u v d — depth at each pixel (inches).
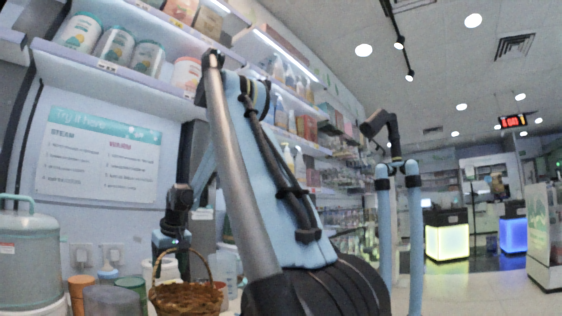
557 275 43.61
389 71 98.39
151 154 28.61
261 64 51.43
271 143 6.96
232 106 8.15
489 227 181.30
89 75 16.35
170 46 27.85
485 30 59.64
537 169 180.47
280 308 2.53
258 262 2.93
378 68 96.50
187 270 28.07
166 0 24.96
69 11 15.67
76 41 13.27
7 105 9.19
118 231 22.77
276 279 2.78
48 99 15.38
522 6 41.80
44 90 14.75
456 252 125.15
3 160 9.51
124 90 21.11
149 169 28.09
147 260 21.97
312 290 3.83
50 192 15.37
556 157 150.87
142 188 26.76
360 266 5.20
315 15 65.11
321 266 4.73
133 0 17.73
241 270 40.16
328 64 94.68
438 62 86.56
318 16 65.58
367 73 101.29
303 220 5.03
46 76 13.45
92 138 20.90
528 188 70.67
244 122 7.53
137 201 25.80
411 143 227.49
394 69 96.36
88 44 14.92
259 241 3.16
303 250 4.81
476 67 84.82
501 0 44.18
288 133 43.59
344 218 64.28
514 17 48.05
